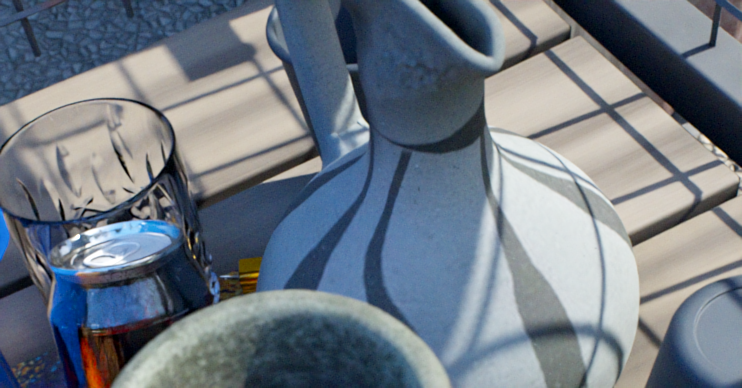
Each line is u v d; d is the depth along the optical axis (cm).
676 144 61.2
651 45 64.5
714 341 41.4
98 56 159.7
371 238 45.0
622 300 47.0
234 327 29.2
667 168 60.4
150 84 70.6
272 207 63.1
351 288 45.4
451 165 42.9
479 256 44.2
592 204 47.5
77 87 71.4
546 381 45.2
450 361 44.5
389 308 44.8
